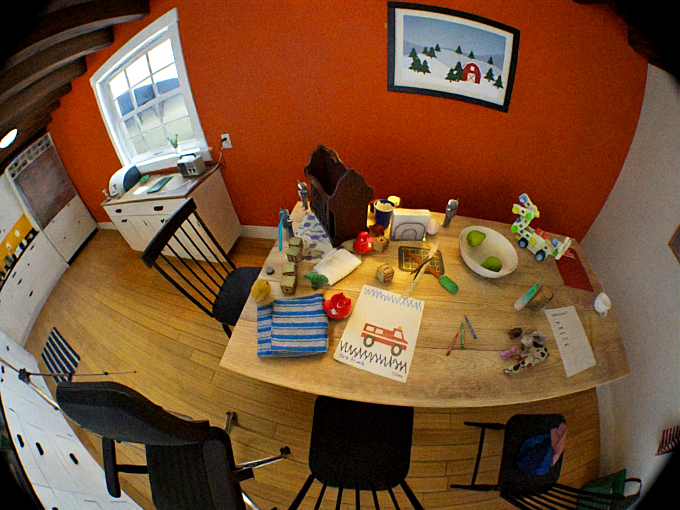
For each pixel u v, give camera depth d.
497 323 0.623
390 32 0.750
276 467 0.883
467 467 0.785
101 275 1.916
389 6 0.634
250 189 1.726
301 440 0.996
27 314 1.162
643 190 0.511
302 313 0.685
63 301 1.624
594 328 0.516
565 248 0.603
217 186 1.607
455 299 0.702
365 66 0.940
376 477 0.564
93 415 0.260
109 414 0.272
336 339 0.641
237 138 1.390
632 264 0.685
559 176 1.040
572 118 0.721
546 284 0.697
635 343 0.543
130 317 1.529
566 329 0.550
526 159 1.065
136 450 0.791
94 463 0.512
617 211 0.832
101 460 0.620
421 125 1.134
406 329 0.646
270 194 1.735
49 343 1.168
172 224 0.845
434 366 0.561
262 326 0.673
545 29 0.409
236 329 0.671
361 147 1.325
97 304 1.616
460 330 0.625
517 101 0.830
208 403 1.116
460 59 0.771
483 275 0.709
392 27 0.726
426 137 1.182
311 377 0.567
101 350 1.270
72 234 2.092
